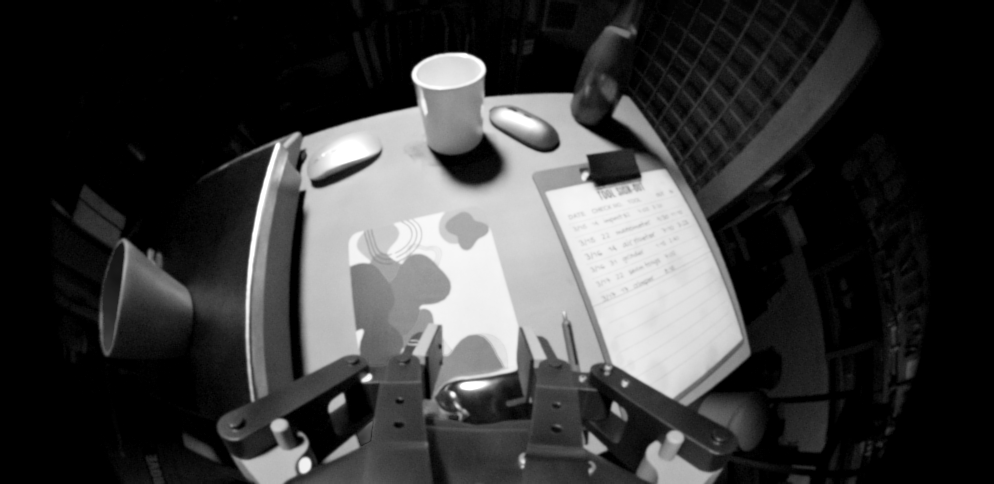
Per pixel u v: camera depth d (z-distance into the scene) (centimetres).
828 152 112.0
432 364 9.9
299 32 127.0
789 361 98.3
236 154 124.3
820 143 118.8
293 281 24.7
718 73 25.4
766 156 21.0
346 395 7.3
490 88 178.9
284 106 146.6
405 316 23.9
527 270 26.7
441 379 21.7
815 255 130.6
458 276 25.8
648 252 27.8
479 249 27.0
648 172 32.9
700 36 26.9
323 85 171.2
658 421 5.0
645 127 37.8
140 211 46.0
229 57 102.9
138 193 51.0
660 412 5.3
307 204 28.7
